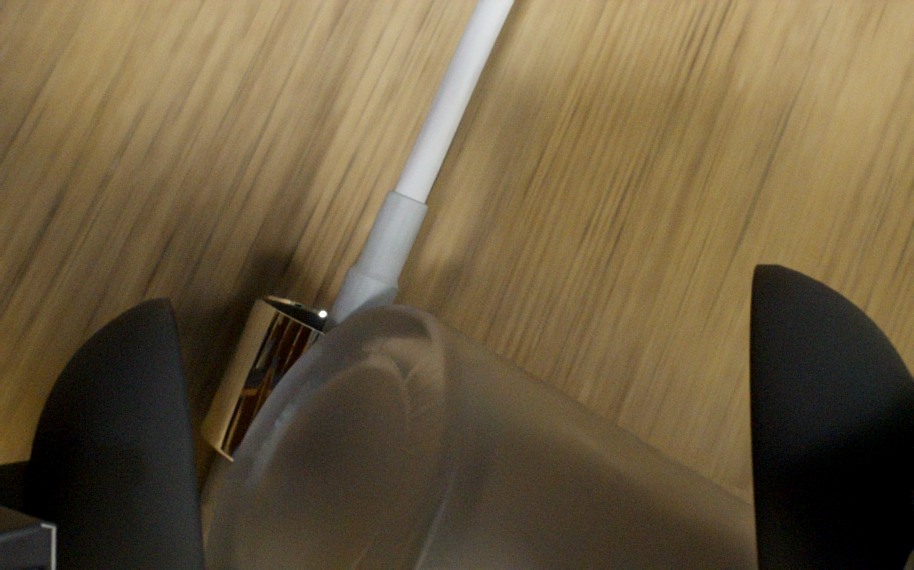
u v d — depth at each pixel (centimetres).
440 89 14.4
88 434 9.5
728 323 17.3
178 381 9.5
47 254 15.0
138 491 9.0
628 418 16.7
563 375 16.6
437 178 16.5
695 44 17.8
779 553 8.7
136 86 15.6
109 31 15.6
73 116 15.3
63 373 10.4
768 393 9.1
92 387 9.8
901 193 18.4
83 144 15.3
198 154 15.7
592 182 17.1
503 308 16.5
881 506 8.9
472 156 16.7
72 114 15.3
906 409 9.5
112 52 15.6
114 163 15.4
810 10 18.4
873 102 18.5
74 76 15.4
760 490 8.8
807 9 18.4
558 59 17.2
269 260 15.7
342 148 16.2
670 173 17.4
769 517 8.7
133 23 15.7
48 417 10.1
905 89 18.7
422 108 16.6
